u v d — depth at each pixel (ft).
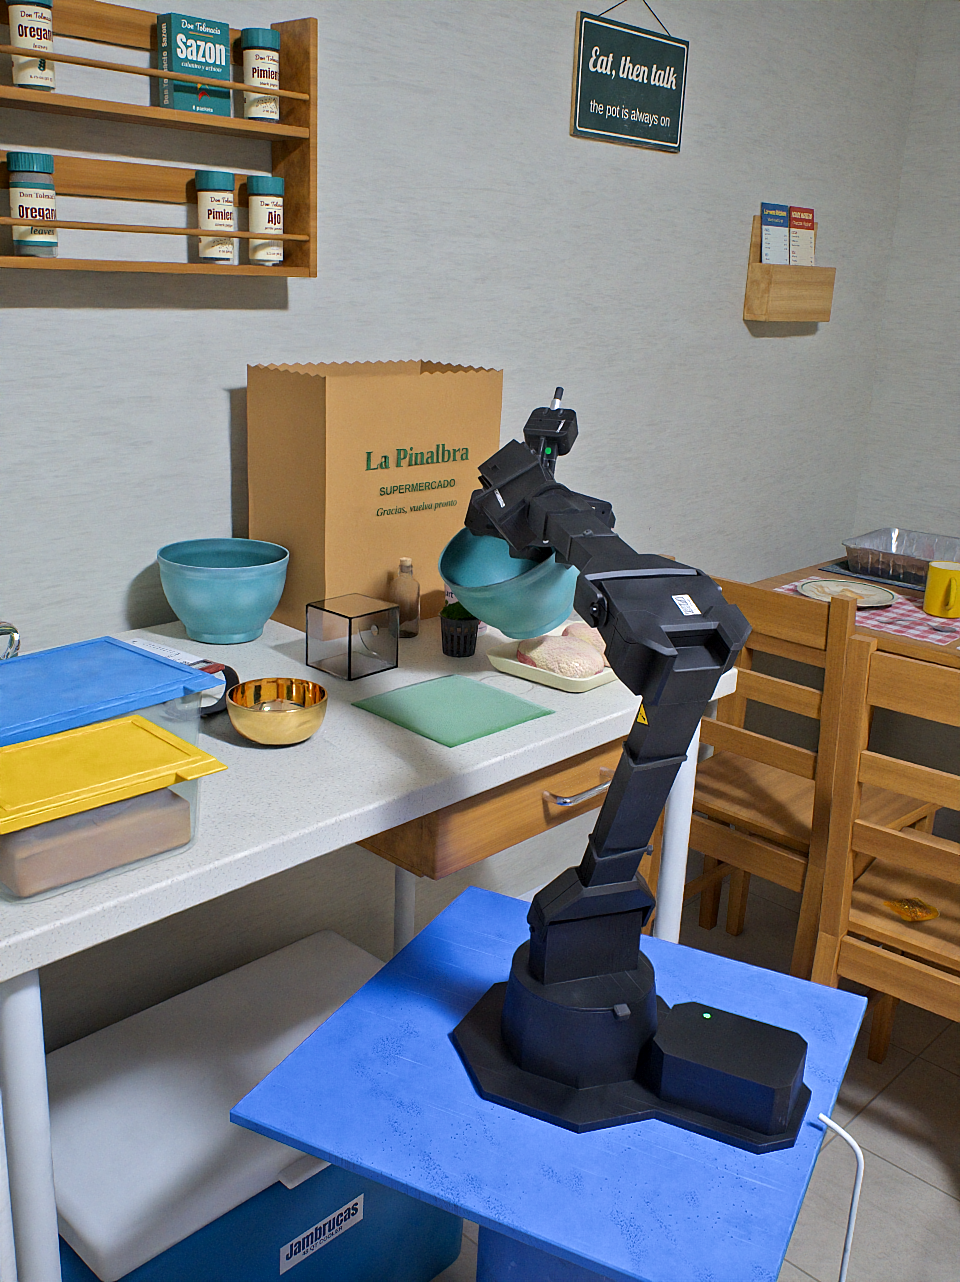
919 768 5.358
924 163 8.919
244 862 3.199
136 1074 4.908
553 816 4.350
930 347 9.140
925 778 5.350
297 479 4.944
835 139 8.267
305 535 4.973
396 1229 5.221
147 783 2.999
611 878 3.192
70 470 4.770
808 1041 3.565
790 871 6.736
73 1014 5.391
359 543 4.998
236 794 3.536
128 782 2.965
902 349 9.292
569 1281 3.415
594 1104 3.211
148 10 4.563
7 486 4.599
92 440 4.808
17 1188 3.063
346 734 4.020
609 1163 3.042
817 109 8.019
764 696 6.531
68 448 4.743
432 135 5.700
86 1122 4.626
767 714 9.518
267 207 4.919
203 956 5.864
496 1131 3.138
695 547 8.193
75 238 4.565
